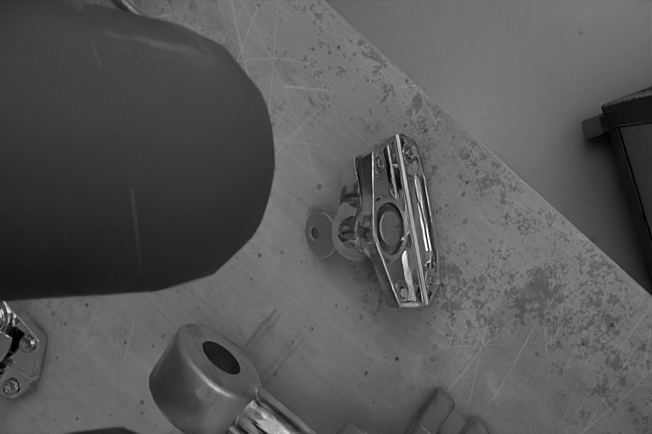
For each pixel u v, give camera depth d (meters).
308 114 0.252
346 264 0.255
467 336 0.252
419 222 0.239
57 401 0.272
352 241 0.222
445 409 0.247
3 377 0.266
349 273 0.255
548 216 0.246
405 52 1.107
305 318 0.258
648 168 0.923
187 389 0.206
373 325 0.256
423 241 0.240
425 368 0.255
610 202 1.090
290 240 0.257
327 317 0.257
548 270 0.247
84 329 0.268
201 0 0.253
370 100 0.249
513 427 0.253
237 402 0.211
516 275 0.249
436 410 0.247
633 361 0.246
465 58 1.098
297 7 0.250
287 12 0.250
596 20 1.072
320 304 0.257
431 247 0.243
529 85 1.090
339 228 0.227
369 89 0.249
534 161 1.098
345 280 0.255
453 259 0.251
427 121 0.248
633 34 1.067
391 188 0.229
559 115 1.089
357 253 0.223
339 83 0.250
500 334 0.251
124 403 0.269
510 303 0.250
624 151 0.986
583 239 0.245
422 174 0.240
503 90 1.095
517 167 1.102
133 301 0.265
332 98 0.251
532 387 0.251
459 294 0.251
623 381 0.247
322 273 0.256
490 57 1.093
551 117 1.090
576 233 0.245
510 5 1.084
